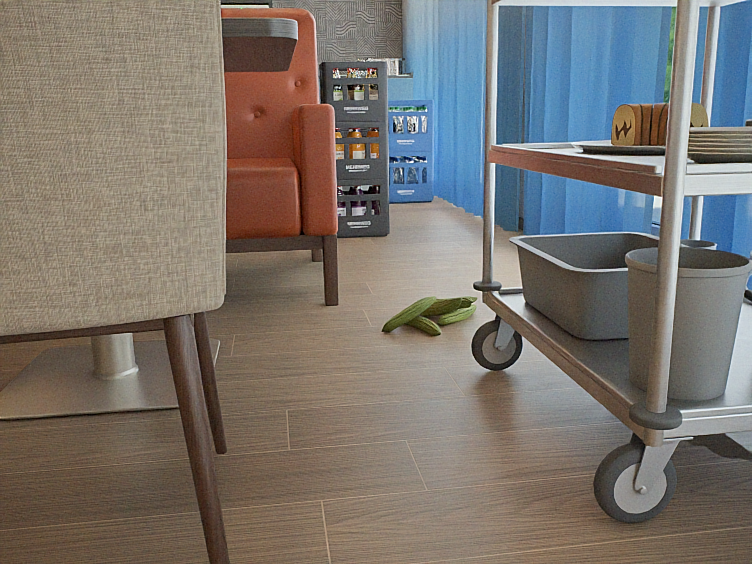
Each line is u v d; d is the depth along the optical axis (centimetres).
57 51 66.0
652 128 145.8
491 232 164.2
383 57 628.6
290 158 263.9
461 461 123.8
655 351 92.2
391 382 161.0
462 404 148.1
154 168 74.5
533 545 99.4
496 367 165.7
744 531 101.8
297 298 237.0
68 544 101.6
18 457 128.2
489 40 154.4
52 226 72.4
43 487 117.5
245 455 127.4
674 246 88.5
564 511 107.7
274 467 122.9
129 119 71.4
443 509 108.9
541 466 121.6
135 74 69.8
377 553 98.2
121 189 73.7
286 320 211.6
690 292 98.6
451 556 97.3
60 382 161.5
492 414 142.9
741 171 90.3
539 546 99.2
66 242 73.5
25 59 65.4
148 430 138.4
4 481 119.7
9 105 66.8
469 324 204.4
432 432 135.3
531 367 169.0
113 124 70.9
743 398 103.9
